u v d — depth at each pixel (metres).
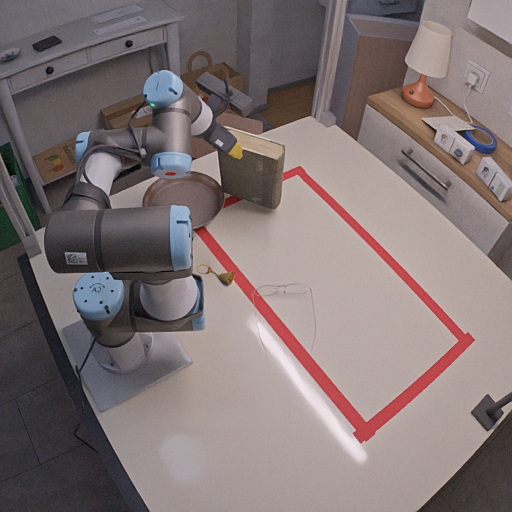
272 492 0.671
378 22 2.036
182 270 0.497
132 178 2.255
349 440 0.733
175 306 0.628
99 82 2.058
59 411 1.465
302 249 1.007
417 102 1.259
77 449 1.380
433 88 1.376
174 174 0.647
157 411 0.757
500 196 1.014
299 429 0.746
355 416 0.762
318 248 1.011
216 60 2.384
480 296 0.937
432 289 0.947
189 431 0.737
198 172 1.115
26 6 1.529
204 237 1.019
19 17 1.547
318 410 0.770
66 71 1.617
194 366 0.819
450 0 1.123
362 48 1.904
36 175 1.878
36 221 1.941
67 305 0.888
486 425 0.728
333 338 0.866
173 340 0.840
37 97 1.899
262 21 2.172
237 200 1.097
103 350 0.744
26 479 1.280
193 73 2.328
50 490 1.268
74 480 1.305
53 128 2.083
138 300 0.670
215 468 0.696
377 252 1.009
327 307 0.912
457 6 1.113
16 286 1.801
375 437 0.735
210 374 0.810
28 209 1.864
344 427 0.749
